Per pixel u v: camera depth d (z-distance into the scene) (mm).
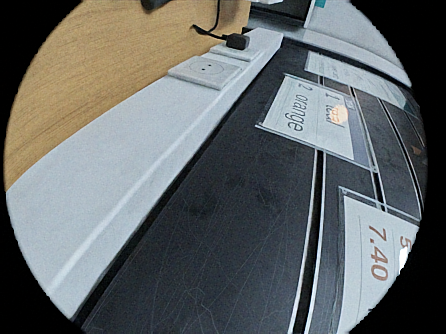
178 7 301
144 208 154
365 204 175
